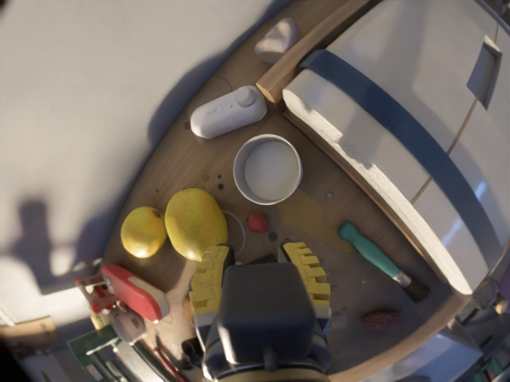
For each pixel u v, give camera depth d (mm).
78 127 158
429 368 156
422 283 161
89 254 313
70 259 257
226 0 183
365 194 203
